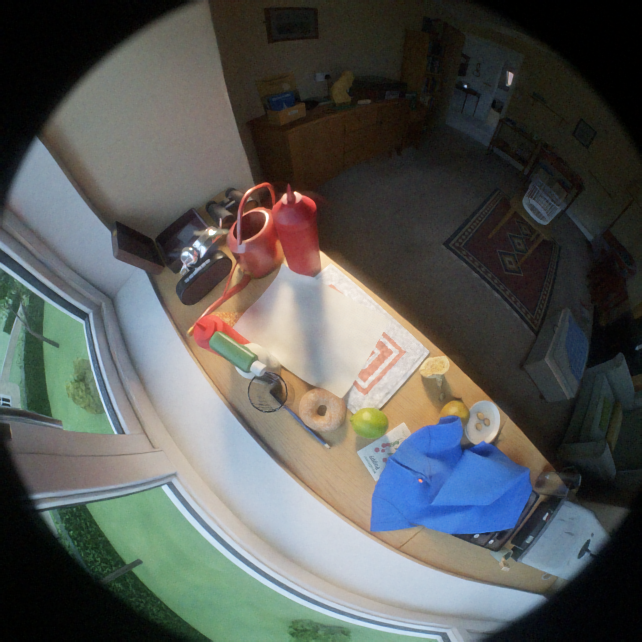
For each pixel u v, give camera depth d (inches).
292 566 10.49
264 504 13.27
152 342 17.82
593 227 60.73
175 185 20.10
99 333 14.57
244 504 13.16
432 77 50.78
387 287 54.96
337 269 20.87
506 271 57.09
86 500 3.07
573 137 34.56
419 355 17.98
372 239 60.30
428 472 13.12
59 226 7.99
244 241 16.88
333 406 15.73
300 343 18.43
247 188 29.32
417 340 18.43
